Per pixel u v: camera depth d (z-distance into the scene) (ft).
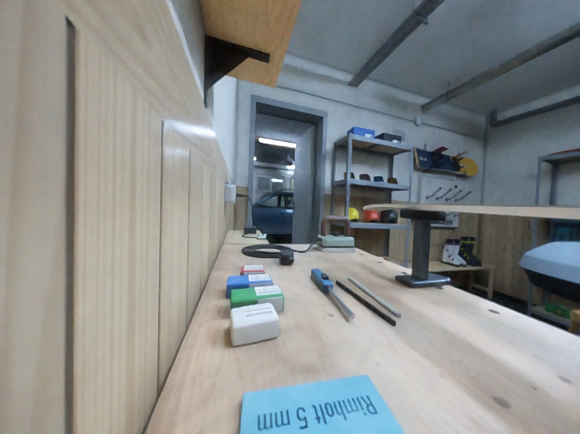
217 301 1.262
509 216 11.039
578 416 0.661
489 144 12.023
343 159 9.187
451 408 0.660
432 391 0.719
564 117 9.249
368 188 9.578
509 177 11.085
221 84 2.270
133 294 0.484
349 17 6.479
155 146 0.583
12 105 0.219
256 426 0.551
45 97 0.255
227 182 3.223
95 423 0.364
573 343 1.062
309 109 8.532
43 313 0.260
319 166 9.063
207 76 1.305
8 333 0.221
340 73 8.973
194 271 1.149
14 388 0.229
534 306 9.374
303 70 8.423
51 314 0.272
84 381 0.334
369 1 5.943
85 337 0.334
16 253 0.227
